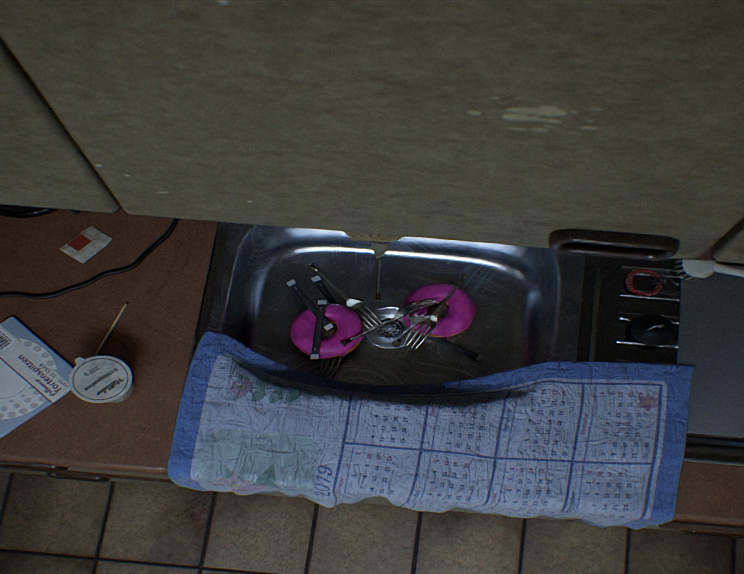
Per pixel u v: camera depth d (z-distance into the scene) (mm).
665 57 601
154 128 775
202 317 1470
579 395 1431
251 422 1416
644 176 783
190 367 1443
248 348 1482
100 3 597
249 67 661
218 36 624
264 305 1631
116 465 1409
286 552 2235
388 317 1633
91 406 1434
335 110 714
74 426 1425
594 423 1416
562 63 619
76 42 648
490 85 656
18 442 1418
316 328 1569
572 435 1412
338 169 825
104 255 1506
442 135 740
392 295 1642
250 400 1424
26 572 2223
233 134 773
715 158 738
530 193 840
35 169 889
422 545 2239
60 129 806
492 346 1612
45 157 857
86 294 1487
